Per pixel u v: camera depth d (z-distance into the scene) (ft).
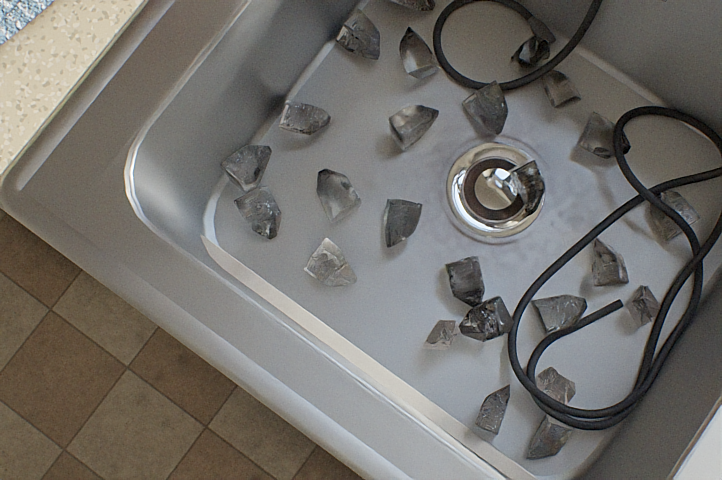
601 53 2.859
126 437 5.091
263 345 2.192
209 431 5.095
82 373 5.153
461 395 2.715
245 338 2.196
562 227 2.799
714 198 2.812
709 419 2.162
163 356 5.166
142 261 2.229
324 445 2.150
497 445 2.689
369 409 2.166
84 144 2.280
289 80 2.831
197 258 2.270
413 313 2.757
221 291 2.215
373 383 2.393
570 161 2.834
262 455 5.071
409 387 2.683
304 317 2.720
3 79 2.307
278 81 2.769
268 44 2.573
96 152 2.276
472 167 2.833
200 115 2.481
